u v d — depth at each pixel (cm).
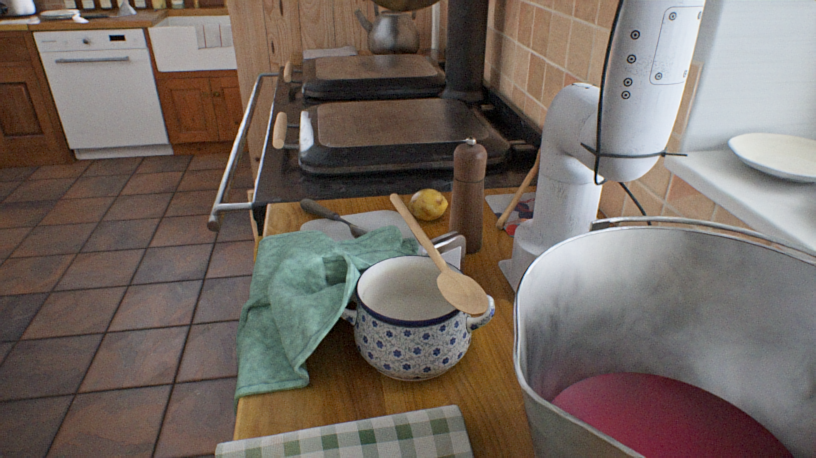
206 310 215.0
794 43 70.6
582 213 67.5
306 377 58.8
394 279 67.4
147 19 310.9
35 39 304.6
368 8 219.5
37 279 232.4
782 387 51.0
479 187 79.2
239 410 56.8
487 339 66.8
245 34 216.4
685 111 73.4
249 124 149.5
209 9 348.3
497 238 88.3
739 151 71.9
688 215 74.5
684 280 54.9
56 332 202.4
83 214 284.5
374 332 58.0
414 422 51.0
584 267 53.5
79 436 161.5
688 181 70.9
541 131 119.1
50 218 280.4
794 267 49.4
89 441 159.9
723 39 68.6
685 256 54.2
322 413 56.5
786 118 76.1
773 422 51.8
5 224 274.4
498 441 53.6
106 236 264.8
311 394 58.8
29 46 306.2
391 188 104.6
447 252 72.8
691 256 54.1
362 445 49.0
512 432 54.6
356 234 87.8
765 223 58.6
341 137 113.7
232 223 277.4
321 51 209.4
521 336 42.4
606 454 32.7
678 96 51.7
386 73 162.5
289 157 117.9
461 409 57.1
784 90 73.8
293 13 215.6
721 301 54.0
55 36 305.6
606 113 52.4
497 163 112.4
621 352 58.2
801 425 49.2
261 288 74.9
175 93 332.9
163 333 202.7
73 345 196.3
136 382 180.9
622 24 48.4
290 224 91.8
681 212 75.9
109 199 300.1
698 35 70.3
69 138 334.5
